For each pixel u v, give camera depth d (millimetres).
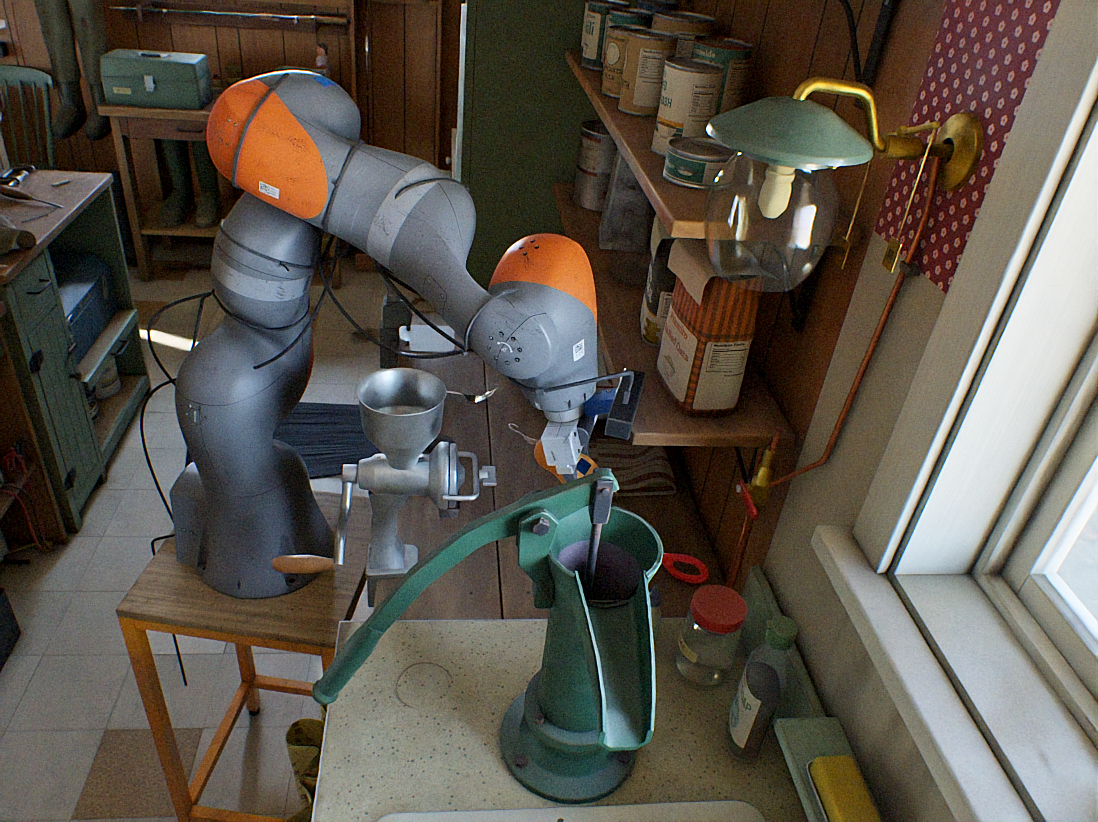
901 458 811
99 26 3561
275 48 3848
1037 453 762
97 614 2253
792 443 1073
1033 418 745
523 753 992
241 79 3792
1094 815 633
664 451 1551
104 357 2642
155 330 3556
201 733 1984
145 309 3703
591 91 1383
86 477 2555
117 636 2198
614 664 774
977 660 757
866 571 858
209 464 1253
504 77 1727
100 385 2898
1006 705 716
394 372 1159
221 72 3884
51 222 2306
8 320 2093
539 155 1827
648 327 1231
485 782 973
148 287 3883
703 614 1054
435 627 1162
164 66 3406
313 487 2781
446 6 3814
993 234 681
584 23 1602
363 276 4184
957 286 728
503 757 1001
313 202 958
